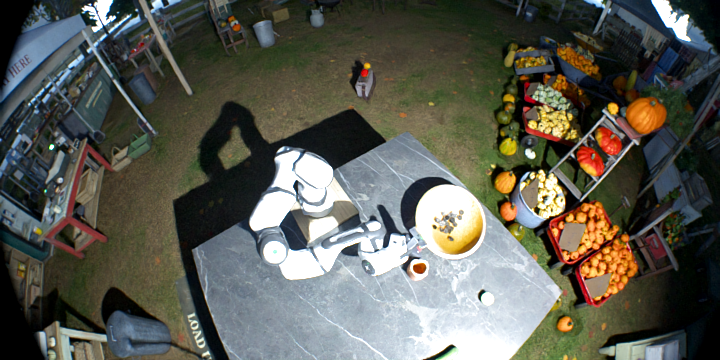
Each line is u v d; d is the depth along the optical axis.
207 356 1.286
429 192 1.094
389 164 1.309
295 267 0.741
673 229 1.104
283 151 0.850
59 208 1.146
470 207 1.072
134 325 0.998
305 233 1.058
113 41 4.326
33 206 1.847
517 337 0.751
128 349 0.835
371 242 0.859
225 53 4.302
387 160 1.325
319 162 0.826
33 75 1.148
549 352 1.263
